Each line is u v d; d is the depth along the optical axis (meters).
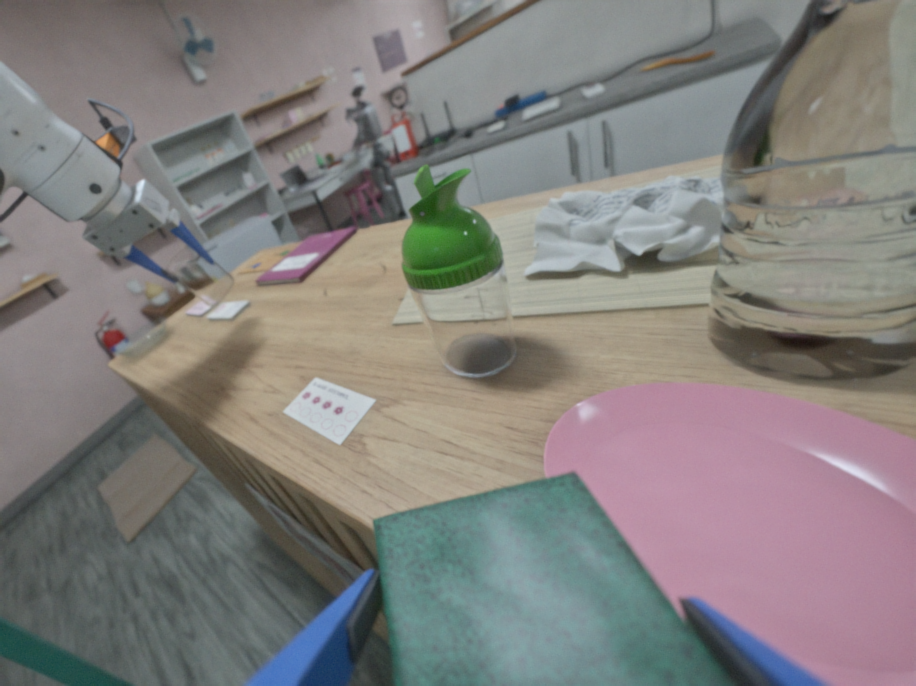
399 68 4.850
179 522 1.437
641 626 0.074
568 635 0.079
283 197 3.270
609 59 1.325
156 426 2.197
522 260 0.372
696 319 0.229
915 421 0.147
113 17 2.365
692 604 0.081
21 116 0.296
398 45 4.797
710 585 0.132
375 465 0.247
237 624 1.008
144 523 1.510
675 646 0.070
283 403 0.357
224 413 0.391
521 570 0.091
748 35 0.970
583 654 0.075
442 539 0.107
